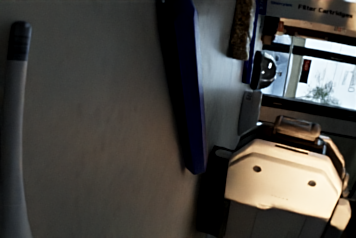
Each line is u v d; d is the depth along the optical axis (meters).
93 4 0.072
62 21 0.063
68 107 0.071
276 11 0.504
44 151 0.065
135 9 0.095
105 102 0.088
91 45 0.075
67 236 0.078
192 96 0.144
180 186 0.194
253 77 0.653
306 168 0.221
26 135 0.058
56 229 0.072
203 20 0.180
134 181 0.118
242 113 0.518
